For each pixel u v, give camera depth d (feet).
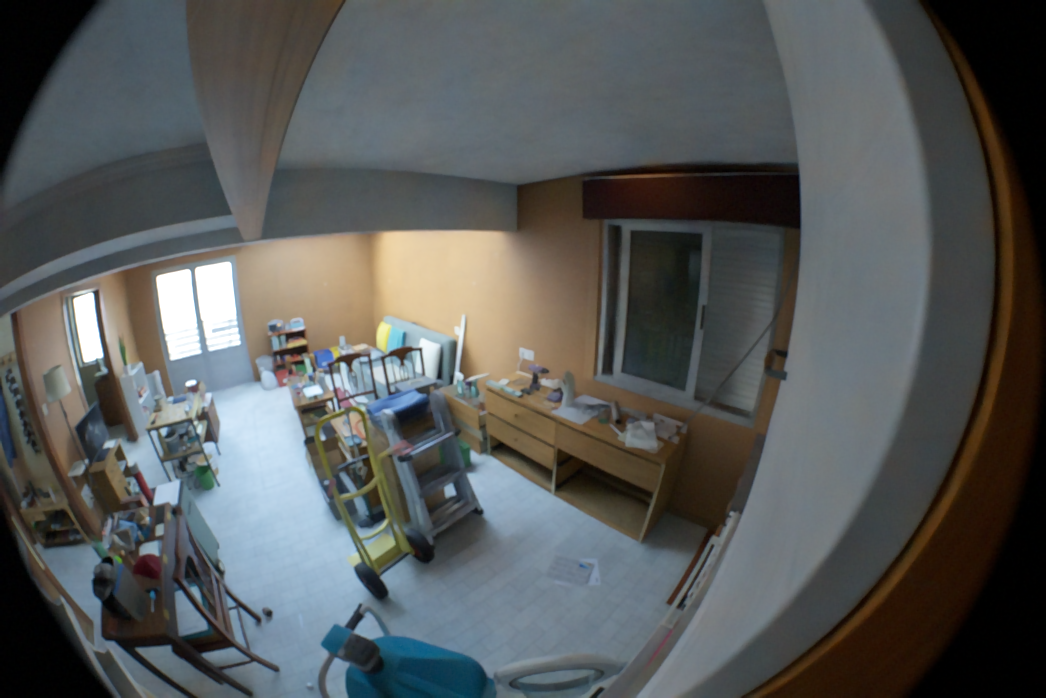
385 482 5.302
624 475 6.143
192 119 1.835
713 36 1.454
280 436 9.939
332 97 2.599
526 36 1.919
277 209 4.847
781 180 3.859
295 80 0.581
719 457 5.913
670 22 1.449
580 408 7.548
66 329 3.123
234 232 4.363
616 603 4.707
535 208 8.427
